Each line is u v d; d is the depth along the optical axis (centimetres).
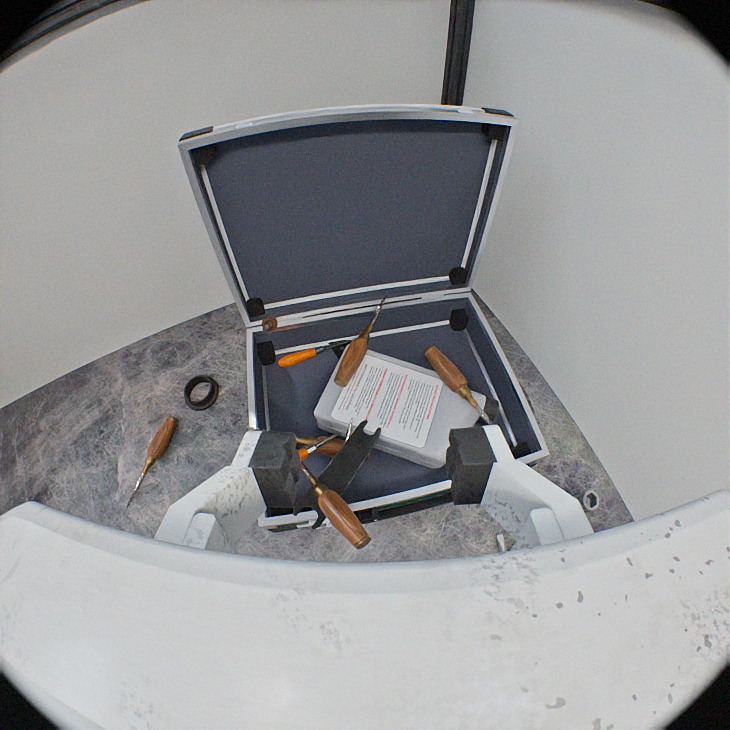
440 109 31.3
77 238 40.1
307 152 35.0
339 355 59.4
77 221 38.1
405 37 36.2
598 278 38.6
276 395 55.2
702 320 24.8
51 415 52.8
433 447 43.7
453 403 47.2
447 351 60.0
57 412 53.3
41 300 43.4
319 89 40.2
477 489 8.4
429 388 48.7
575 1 18.4
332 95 41.8
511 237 52.8
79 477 46.0
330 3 28.6
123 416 53.5
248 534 43.3
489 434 8.8
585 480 46.4
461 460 8.1
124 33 21.0
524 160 41.9
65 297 46.3
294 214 42.2
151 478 47.3
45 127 24.3
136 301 56.1
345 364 48.1
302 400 54.7
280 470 8.1
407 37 36.2
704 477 27.2
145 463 47.0
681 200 22.3
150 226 46.4
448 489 43.6
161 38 24.2
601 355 42.6
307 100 41.1
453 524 44.2
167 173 40.9
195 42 26.9
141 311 58.5
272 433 9.3
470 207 46.6
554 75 28.6
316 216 43.3
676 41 12.2
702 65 11.5
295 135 32.7
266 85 36.6
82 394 55.9
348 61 37.6
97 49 20.7
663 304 29.7
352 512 35.8
